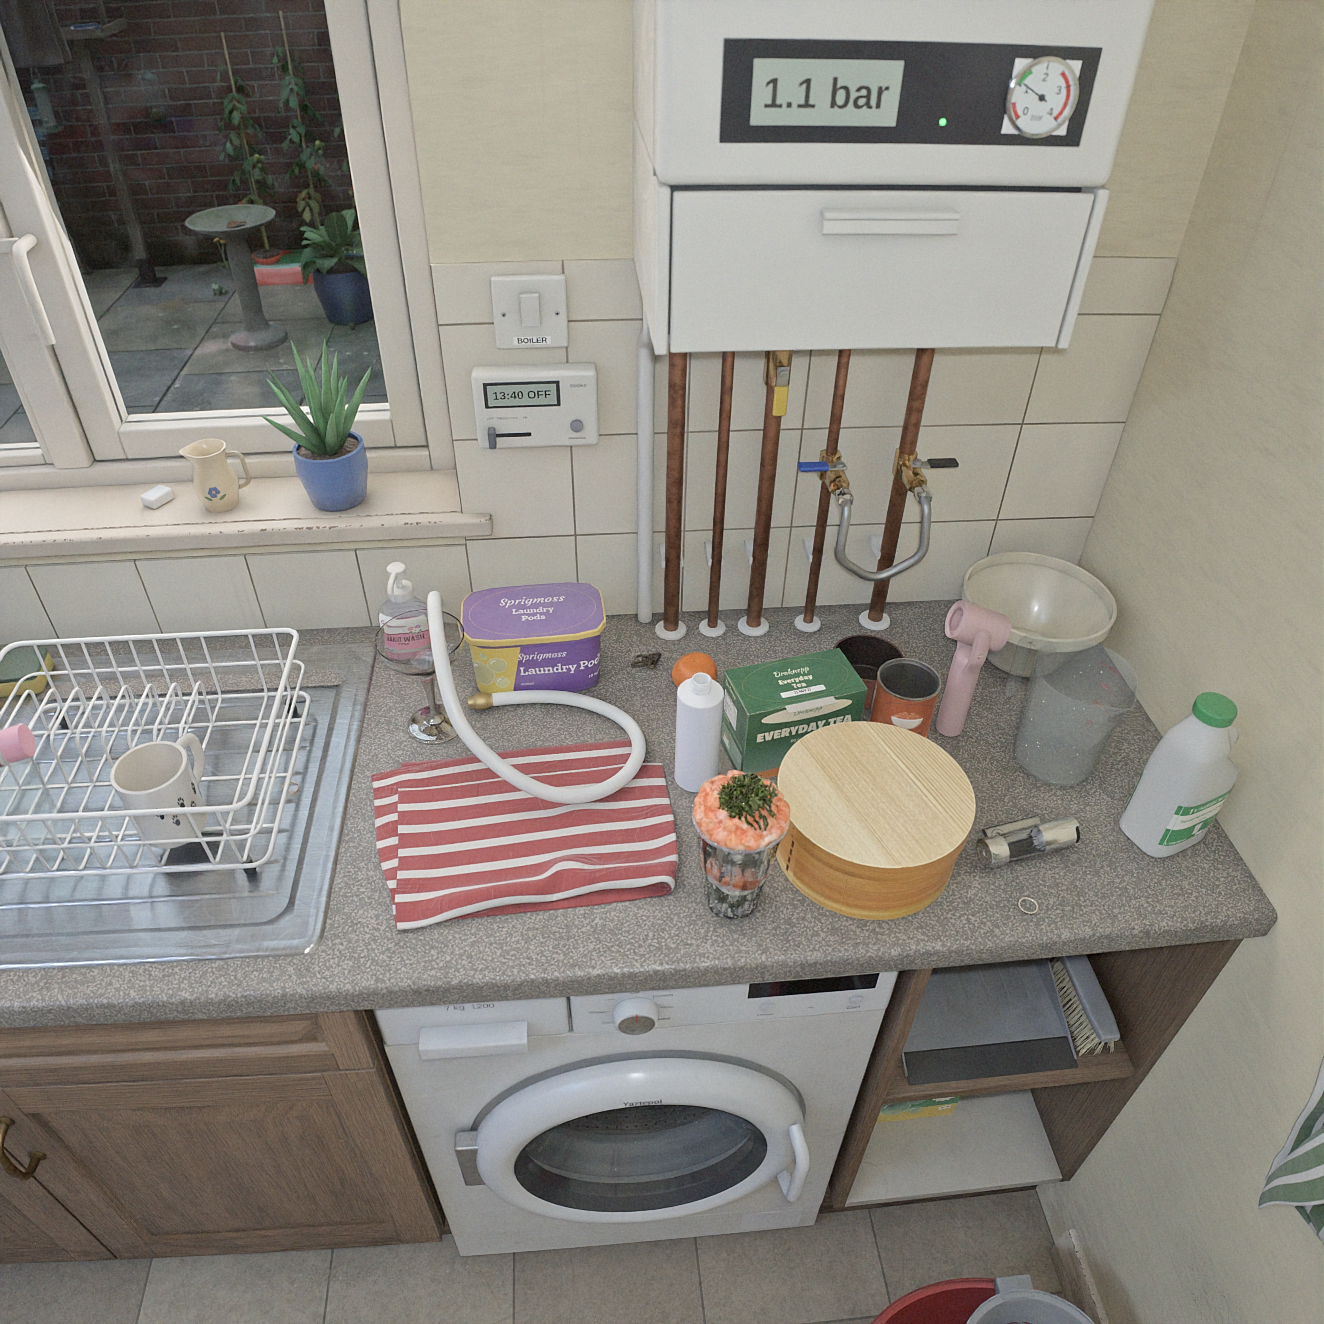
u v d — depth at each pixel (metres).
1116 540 1.355
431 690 1.221
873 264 0.862
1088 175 0.825
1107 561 1.382
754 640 1.404
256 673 1.338
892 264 0.863
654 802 1.162
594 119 1.022
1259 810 1.081
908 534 1.399
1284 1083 1.049
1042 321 0.909
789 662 1.186
